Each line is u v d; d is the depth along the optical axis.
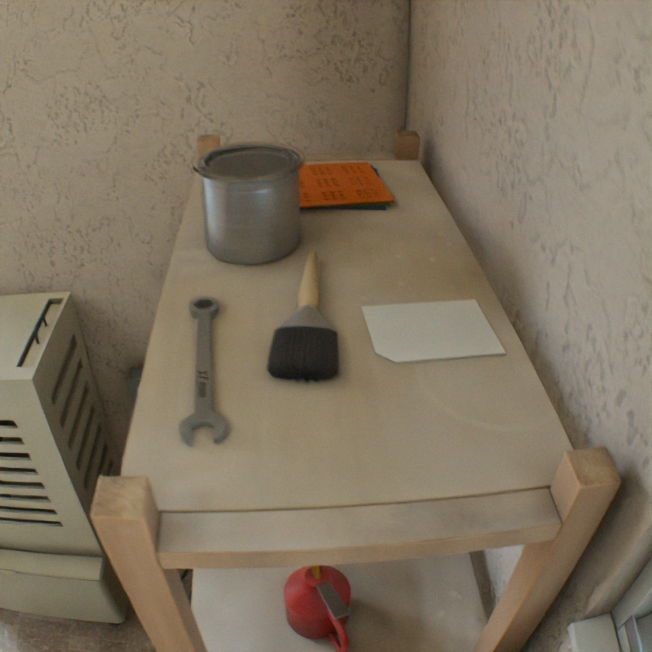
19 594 1.337
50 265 1.255
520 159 0.587
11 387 1.015
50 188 1.150
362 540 0.391
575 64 0.434
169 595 0.414
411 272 0.666
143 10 0.958
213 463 0.445
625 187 0.389
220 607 0.676
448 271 0.669
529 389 0.510
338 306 0.612
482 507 0.410
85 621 1.481
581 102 0.438
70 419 1.202
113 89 1.044
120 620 1.412
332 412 0.490
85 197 1.171
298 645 0.636
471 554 0.801
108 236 1.228
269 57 1.037
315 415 0.487
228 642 0.637
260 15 0.987
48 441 1.099
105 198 1.177
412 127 1.073
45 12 0.925
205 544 0.386
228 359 0.544
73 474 1.191
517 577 0.478
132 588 0.407
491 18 0.609
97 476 1.390
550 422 0.477
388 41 1.030
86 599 1.338
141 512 0.359
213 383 0.518
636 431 0.390
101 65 1.013
